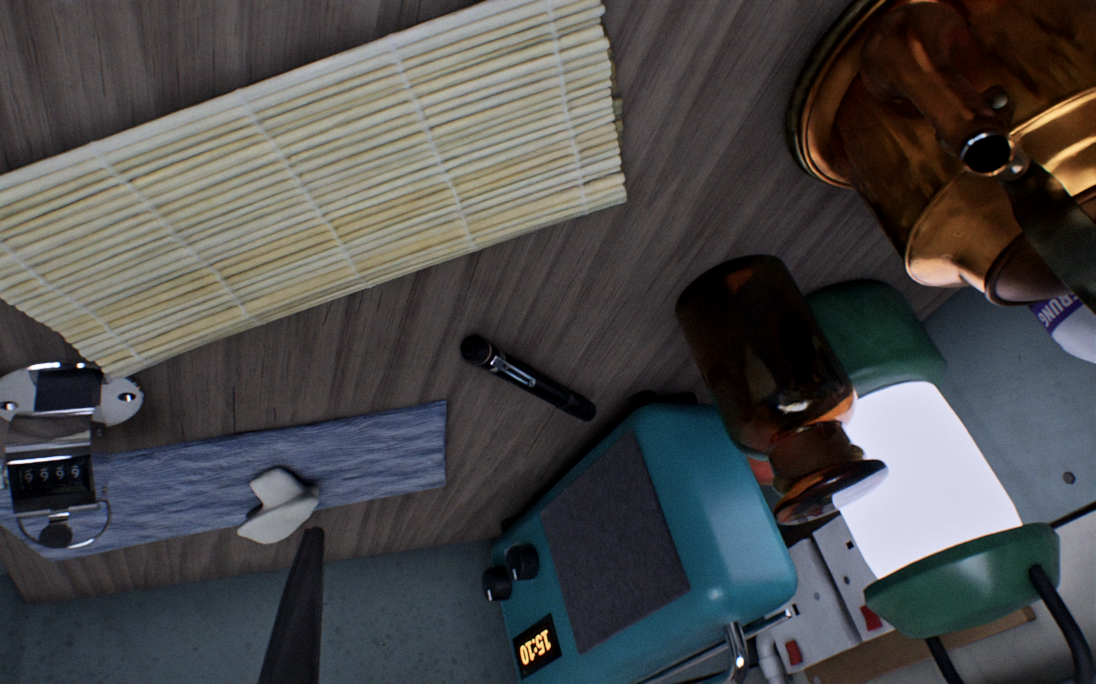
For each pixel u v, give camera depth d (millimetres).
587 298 404
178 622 572
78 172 244
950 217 268
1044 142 244
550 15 240
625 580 485
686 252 393
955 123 224
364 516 569
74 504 319
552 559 563
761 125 328
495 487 591
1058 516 468
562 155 300
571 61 261
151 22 220
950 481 401
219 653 569
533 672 572
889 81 247
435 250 321
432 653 621
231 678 562
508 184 306
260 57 239
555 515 560
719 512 461
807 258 431
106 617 558
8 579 551
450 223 314
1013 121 246
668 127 314
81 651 540
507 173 301
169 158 250
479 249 334
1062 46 247
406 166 284
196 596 587
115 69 229
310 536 121
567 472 606
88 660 538
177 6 219
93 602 561
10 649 527
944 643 528
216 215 275
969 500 395
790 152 349
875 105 288
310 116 252
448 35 239
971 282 290
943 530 391
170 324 316
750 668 721
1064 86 241
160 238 278
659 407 498
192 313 314
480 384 450
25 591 517
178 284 301
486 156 292
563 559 547
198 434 412
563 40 253
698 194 356
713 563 438
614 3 257
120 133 239
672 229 373
